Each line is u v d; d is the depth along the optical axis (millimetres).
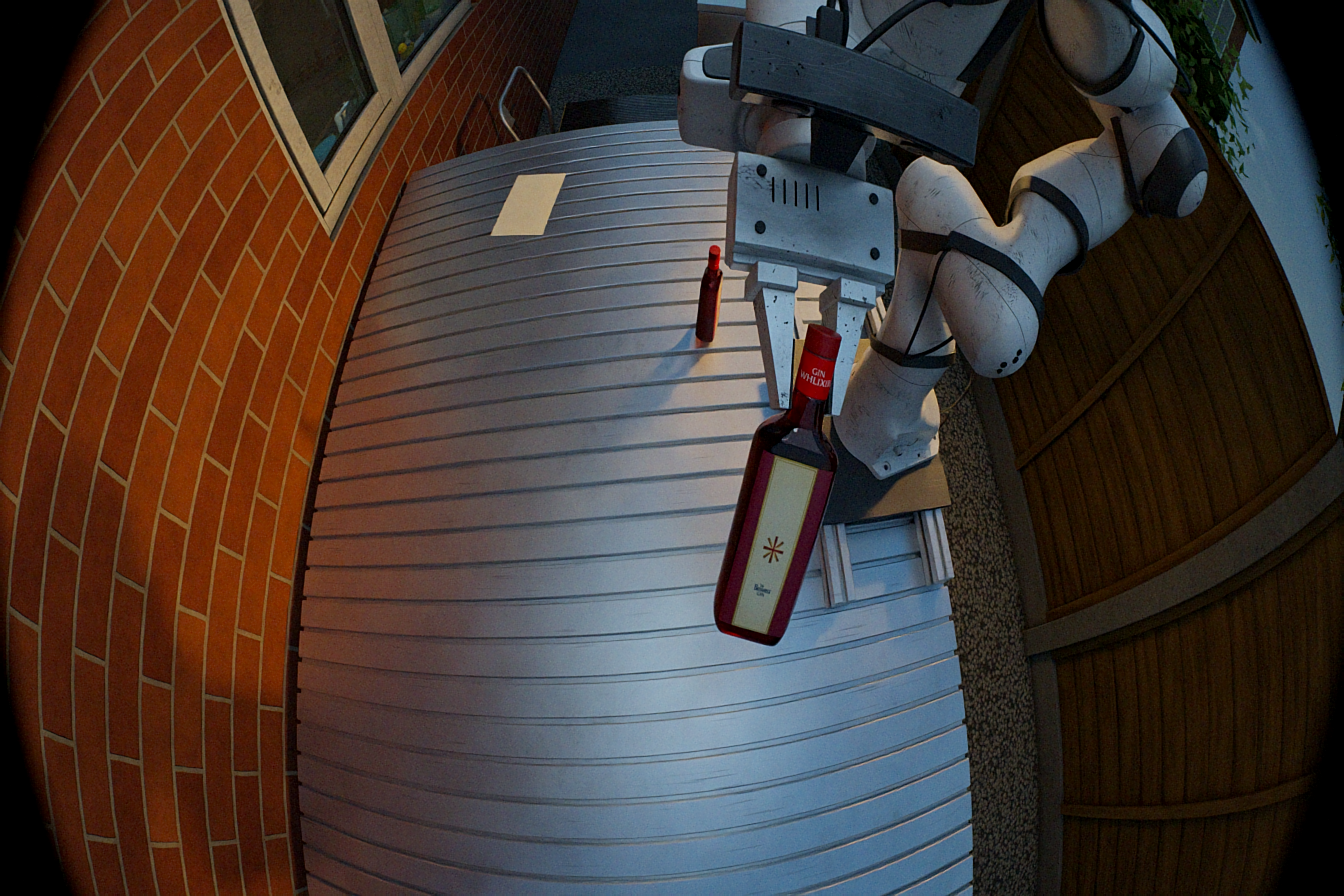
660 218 934
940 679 604
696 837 544
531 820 538
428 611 638
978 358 370
